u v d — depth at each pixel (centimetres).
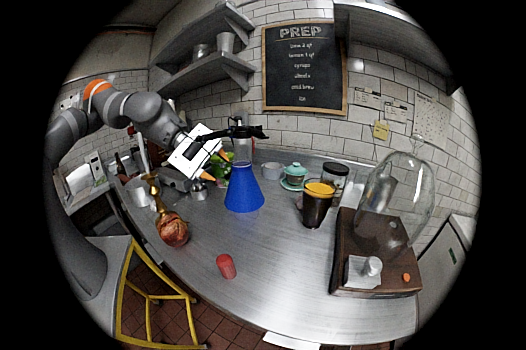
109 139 78.8
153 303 55.1
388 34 14.2
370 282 12.1
